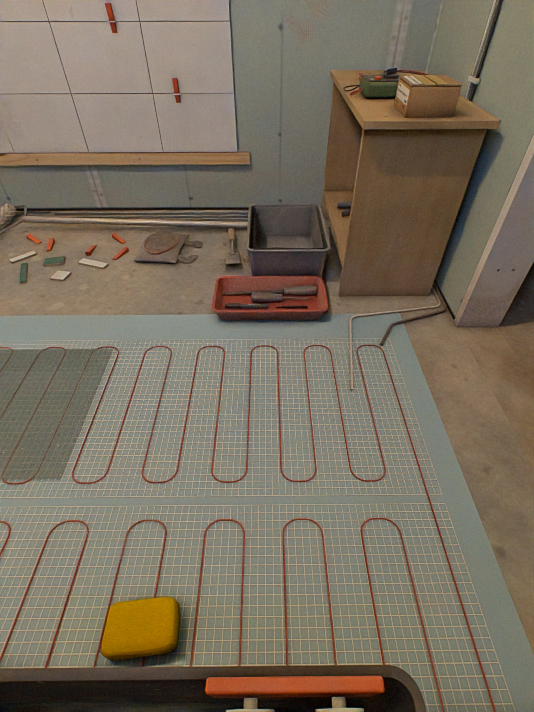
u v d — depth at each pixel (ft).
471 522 2.498
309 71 4.613
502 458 2.828
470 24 3.593
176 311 4.060
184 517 2.525
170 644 1.932
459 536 2.436
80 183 5.504
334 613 2.146
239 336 3.777
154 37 4.351
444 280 4.155
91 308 4.099
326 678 1.147
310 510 2.556
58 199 5.662
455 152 3.219
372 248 3.833
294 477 2.723
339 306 4.115
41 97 4.743
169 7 4.176
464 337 3.763
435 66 4.341
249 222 4.494
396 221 3.638
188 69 4.558
